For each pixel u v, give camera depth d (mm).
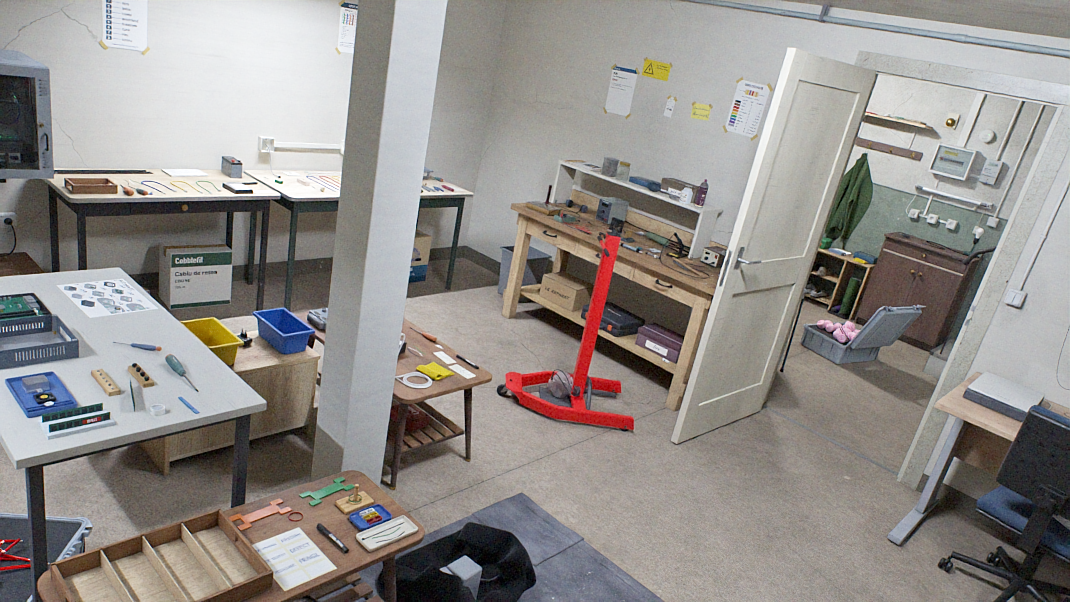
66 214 3961
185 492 2822
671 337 4526
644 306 5044
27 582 2112
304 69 4602
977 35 3527
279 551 1998
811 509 3598
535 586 2711
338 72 4773
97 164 3975
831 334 5745
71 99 3778
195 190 3949
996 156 6094
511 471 3388
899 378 5587
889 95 6602
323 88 4741
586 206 5041
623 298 5157
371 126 2409
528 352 4674
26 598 2062
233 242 4700
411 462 3298
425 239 5364
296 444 3254
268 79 4463
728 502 3508
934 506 3828
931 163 6350
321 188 4426
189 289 4268
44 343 2175
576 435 3814
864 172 6769
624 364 4799
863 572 3204
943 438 3865
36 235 3898
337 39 4683
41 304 2382
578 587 2751
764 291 3953
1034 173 3444
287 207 4338
